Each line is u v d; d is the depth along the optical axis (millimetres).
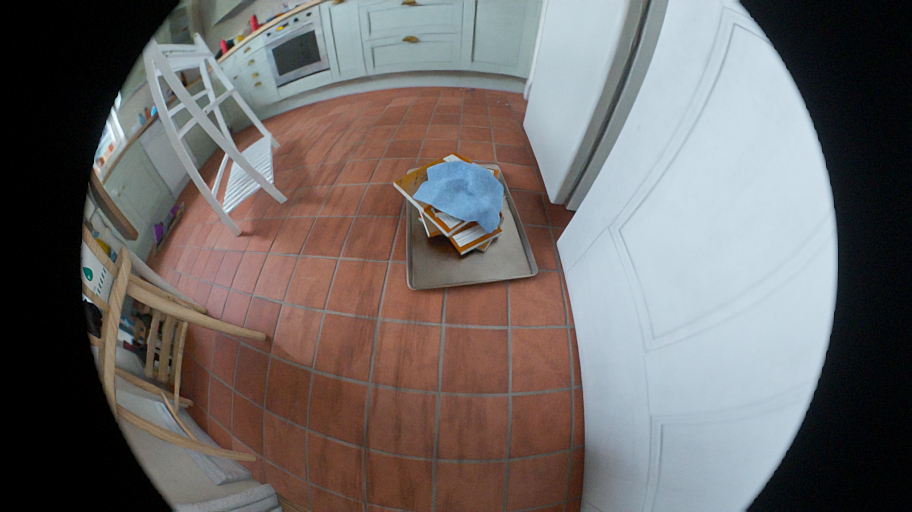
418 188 524
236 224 626
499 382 429
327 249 579
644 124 226
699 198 160
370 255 574
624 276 322
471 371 441
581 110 394
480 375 437
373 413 379
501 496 286
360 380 414
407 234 586
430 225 576
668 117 172
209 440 187
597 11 195
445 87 1318
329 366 420
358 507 243
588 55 300
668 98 157
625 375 281
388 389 411
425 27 881
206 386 295
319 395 381
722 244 129
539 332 488
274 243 582
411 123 969
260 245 576
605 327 366
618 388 291
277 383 375
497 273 562
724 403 76
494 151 851
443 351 462
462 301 522
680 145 172
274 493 192
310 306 490
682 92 127
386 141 873
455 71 1226
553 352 463
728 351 97
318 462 291
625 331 305
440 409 396
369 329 475
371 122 991
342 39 867
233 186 588
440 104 1115
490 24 857
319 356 429
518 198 707
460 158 599
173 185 680
